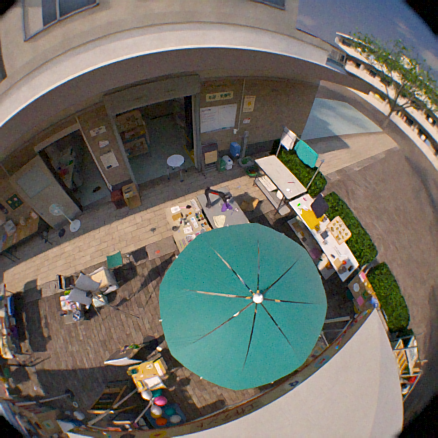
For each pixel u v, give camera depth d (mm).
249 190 4279
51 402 1058
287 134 3234
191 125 4447
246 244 1350
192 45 2004
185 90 2687
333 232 2833
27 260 2933
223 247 1342
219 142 4202
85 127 2417
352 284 2308
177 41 1943
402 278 2821
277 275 1159
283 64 1551
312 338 985
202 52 1214
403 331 1589
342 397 516
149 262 3243
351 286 2287
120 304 2753
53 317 2351
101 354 2163
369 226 3779
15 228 2622
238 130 4123
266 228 1540
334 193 3208
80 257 3183
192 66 1308
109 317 2591
